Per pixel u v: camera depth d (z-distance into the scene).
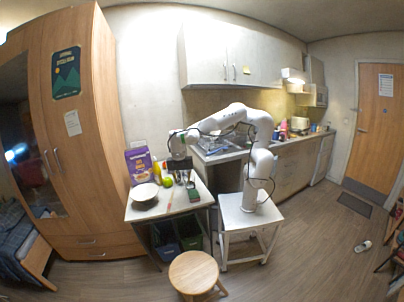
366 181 1.196
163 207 0.756
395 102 0.650
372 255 0.485
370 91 0.974
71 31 0.397
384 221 0.696
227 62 1.082
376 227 0.710
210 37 0.963
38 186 0.532
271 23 1.344
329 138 1.607
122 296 0.619
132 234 0.898
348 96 1.335
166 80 1.238
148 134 1.332
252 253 1.034
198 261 0.665
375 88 0.887
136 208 0.741
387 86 0.702
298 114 2.023
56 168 0.579
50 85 0.448
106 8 0.758
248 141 1.573
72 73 0.490
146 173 0.987
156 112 1.299
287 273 0.758
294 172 1.461
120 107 1.159
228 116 0.608
